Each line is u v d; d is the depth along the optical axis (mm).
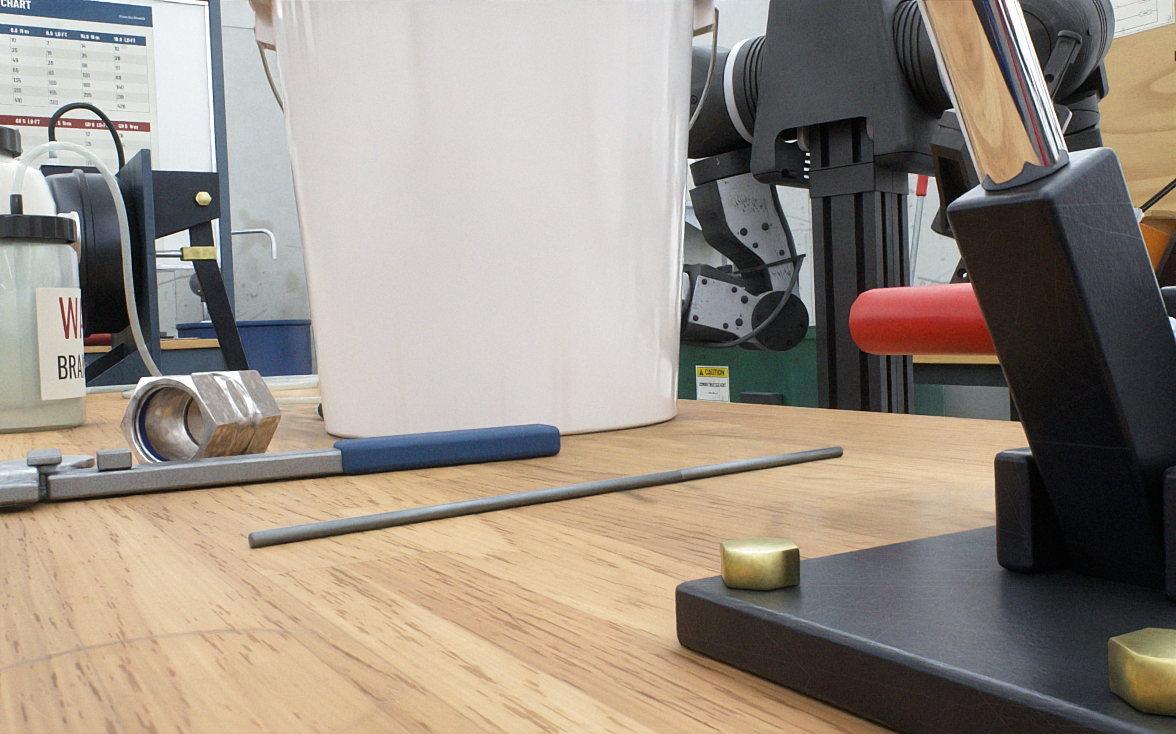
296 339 4788
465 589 254
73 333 788
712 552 284
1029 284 174
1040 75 168
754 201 1048
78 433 741
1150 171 2612
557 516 346
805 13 930
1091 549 191
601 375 603
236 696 185
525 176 575
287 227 5357
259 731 168
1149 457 177
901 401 961
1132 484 177
